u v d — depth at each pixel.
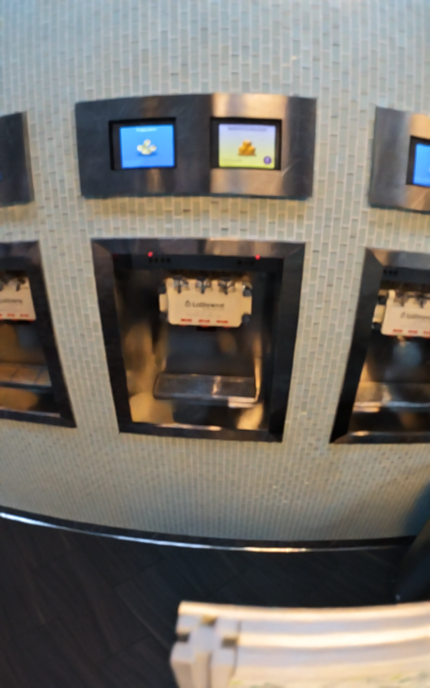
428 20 0.754
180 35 0.874
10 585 1.723
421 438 1.482
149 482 1.760
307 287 1.227
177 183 1.068
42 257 1.246
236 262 1.424
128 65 0.927
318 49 0.861
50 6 0.825
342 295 1.228
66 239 1.212
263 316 1.607
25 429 1.673
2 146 1.030
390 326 1.488
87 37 0.882
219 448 1.607
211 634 0.235
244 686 0.380
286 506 1.772
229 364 1.737
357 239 1.132
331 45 0.850
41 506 1.982
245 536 1.926
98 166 1.056
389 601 1.648
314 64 0.885
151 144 1.028
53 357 1.433
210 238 1.165
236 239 1.158
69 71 0.938
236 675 0.227
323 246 1.155
